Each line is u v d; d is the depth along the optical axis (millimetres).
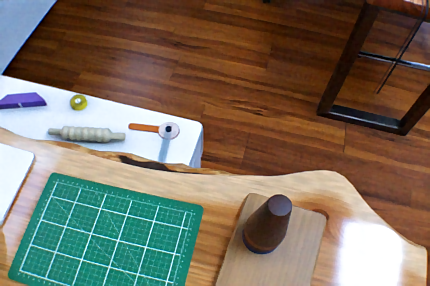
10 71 1777
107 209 654
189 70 1818
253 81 1798
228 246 616
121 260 606
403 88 1827
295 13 2093
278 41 1957
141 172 699
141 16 2022
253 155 1579
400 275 609
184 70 1817
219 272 591
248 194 685
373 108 1745
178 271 601
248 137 1626
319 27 2038
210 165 1545
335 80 1471
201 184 692
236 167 1545
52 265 592
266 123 1670
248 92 1760
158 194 677
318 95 1771
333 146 1620
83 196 664
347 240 643
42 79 1755
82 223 637
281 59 1887
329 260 623
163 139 844
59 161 703
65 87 1733
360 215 670
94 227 634
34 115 864
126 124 861
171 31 1963
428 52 1989
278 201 488
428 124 1711
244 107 1712
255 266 597
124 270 597
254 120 1676
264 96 1752
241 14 2063
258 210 526
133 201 665
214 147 1592
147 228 639
